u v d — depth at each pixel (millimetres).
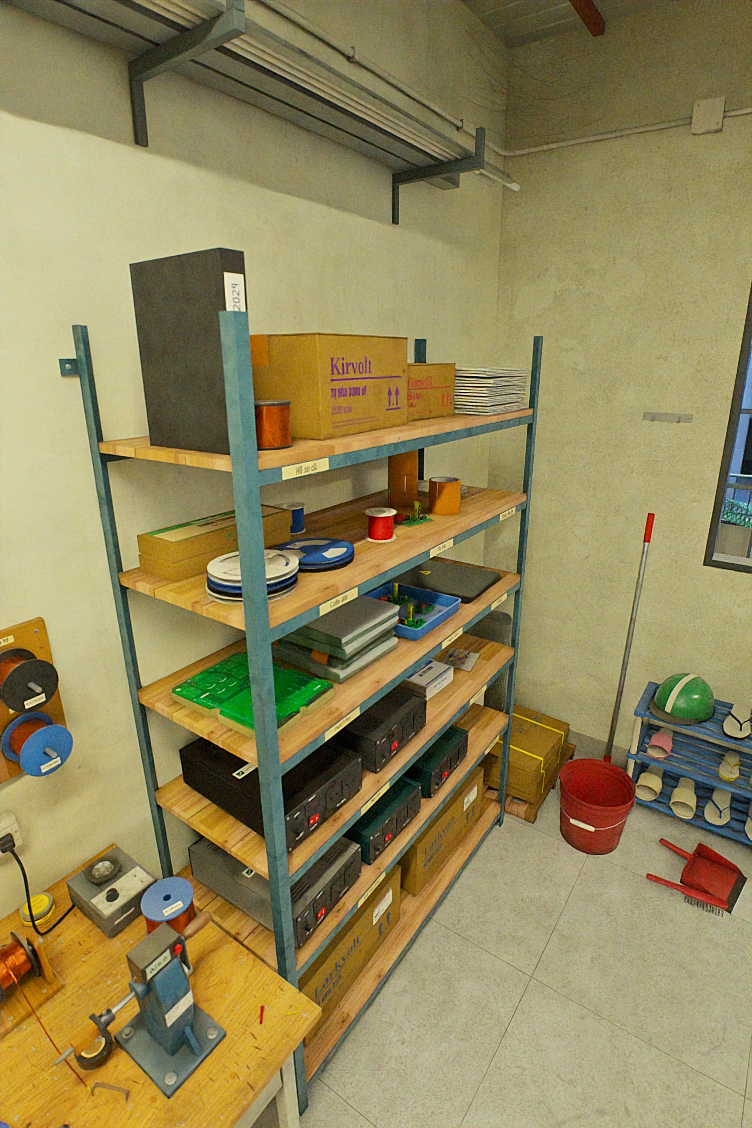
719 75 1840
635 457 2324
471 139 2081
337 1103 1464
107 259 1105
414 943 1895
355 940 1632
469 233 2190
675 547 2326
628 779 2274
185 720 1221
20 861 1073
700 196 1965
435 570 2023
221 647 1540
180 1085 881
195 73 1110
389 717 1548
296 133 1422
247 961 1084
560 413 2451
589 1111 1438
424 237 1954
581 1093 1477
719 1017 1648
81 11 895
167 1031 885
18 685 1016
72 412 1107
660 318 2140
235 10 897
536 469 2578
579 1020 1654
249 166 1328
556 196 2230
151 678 1373
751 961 1806
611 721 2689
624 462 2354
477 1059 1562
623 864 2188
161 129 1140
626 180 2080
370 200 1695
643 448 2297
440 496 1667
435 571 2013
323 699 1273
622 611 2523
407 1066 1547
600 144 2095
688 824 2372
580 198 2184
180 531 1253
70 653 1194
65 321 1064
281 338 1118
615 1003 1698
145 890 1169
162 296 960
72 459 1124
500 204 2349
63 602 1162
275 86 1173
